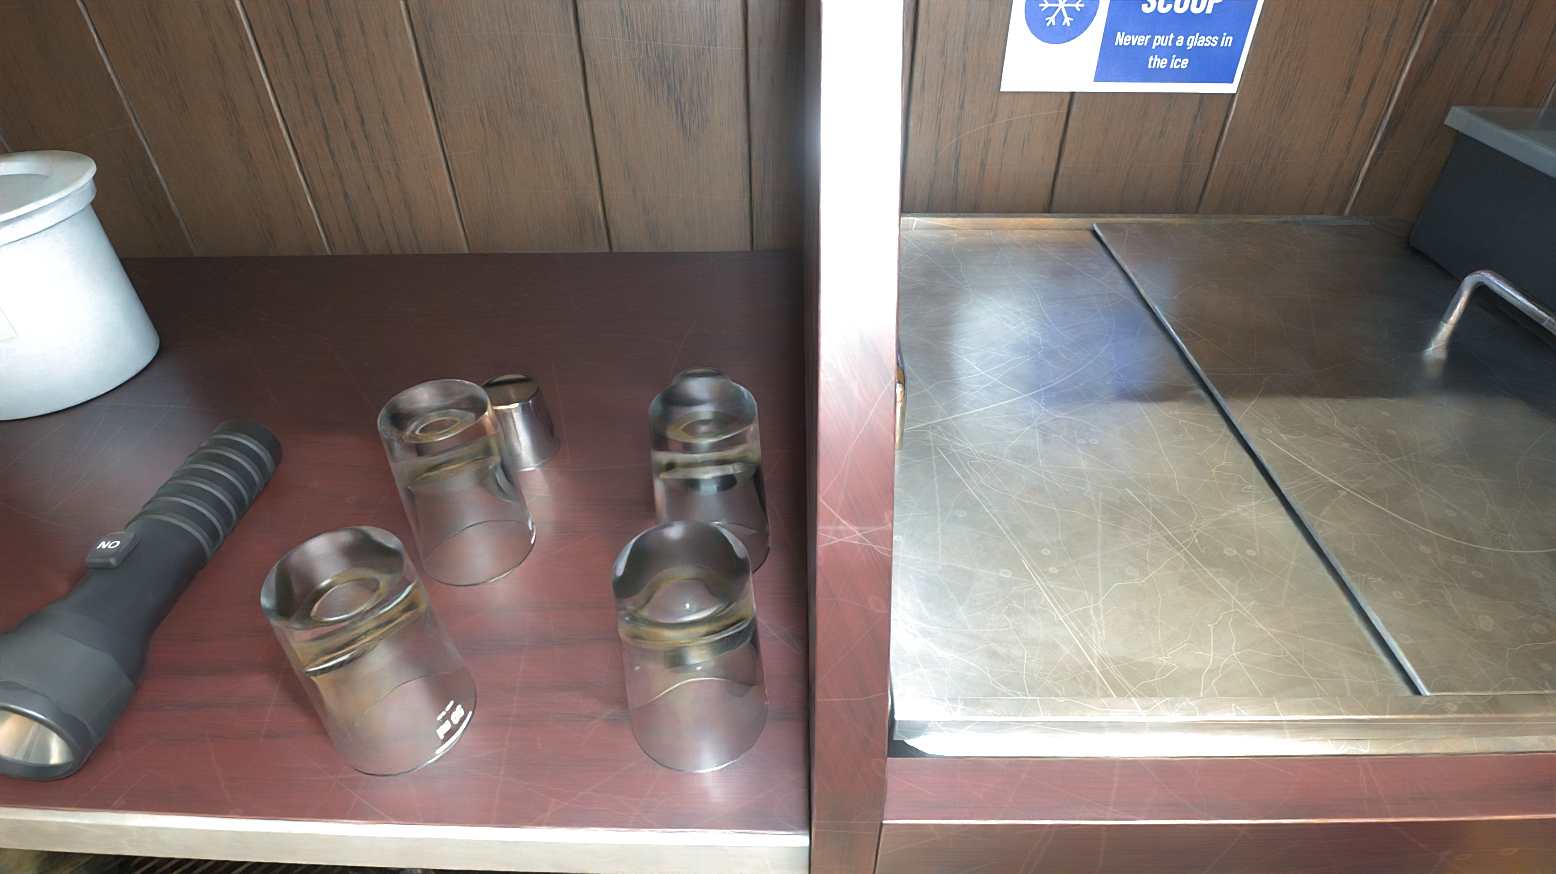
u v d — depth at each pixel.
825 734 0.205
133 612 0.278
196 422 0.416
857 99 0.178
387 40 0.489
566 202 0.552
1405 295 0.437
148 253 0.581
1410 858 0.228
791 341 0.472
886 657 0.201
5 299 0.386
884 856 0.230
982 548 0.296
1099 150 0.522
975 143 0.522
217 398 0.433
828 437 0.191
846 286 0.185
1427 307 0.426
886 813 0.220
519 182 0.544
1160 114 0.507
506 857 0.250
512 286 0.533
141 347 0.455
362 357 0.465
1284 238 0.497
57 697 0.241
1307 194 0.537
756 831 0.244
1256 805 0.219
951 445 0.344
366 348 0.473
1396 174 0.526
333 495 0.369
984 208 0.549
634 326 0.488
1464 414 0.349
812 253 0.250
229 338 0.485
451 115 0.517
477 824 0.246
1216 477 0.325
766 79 0.500
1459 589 0.269
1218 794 0.222
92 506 0.364
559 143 0.527
